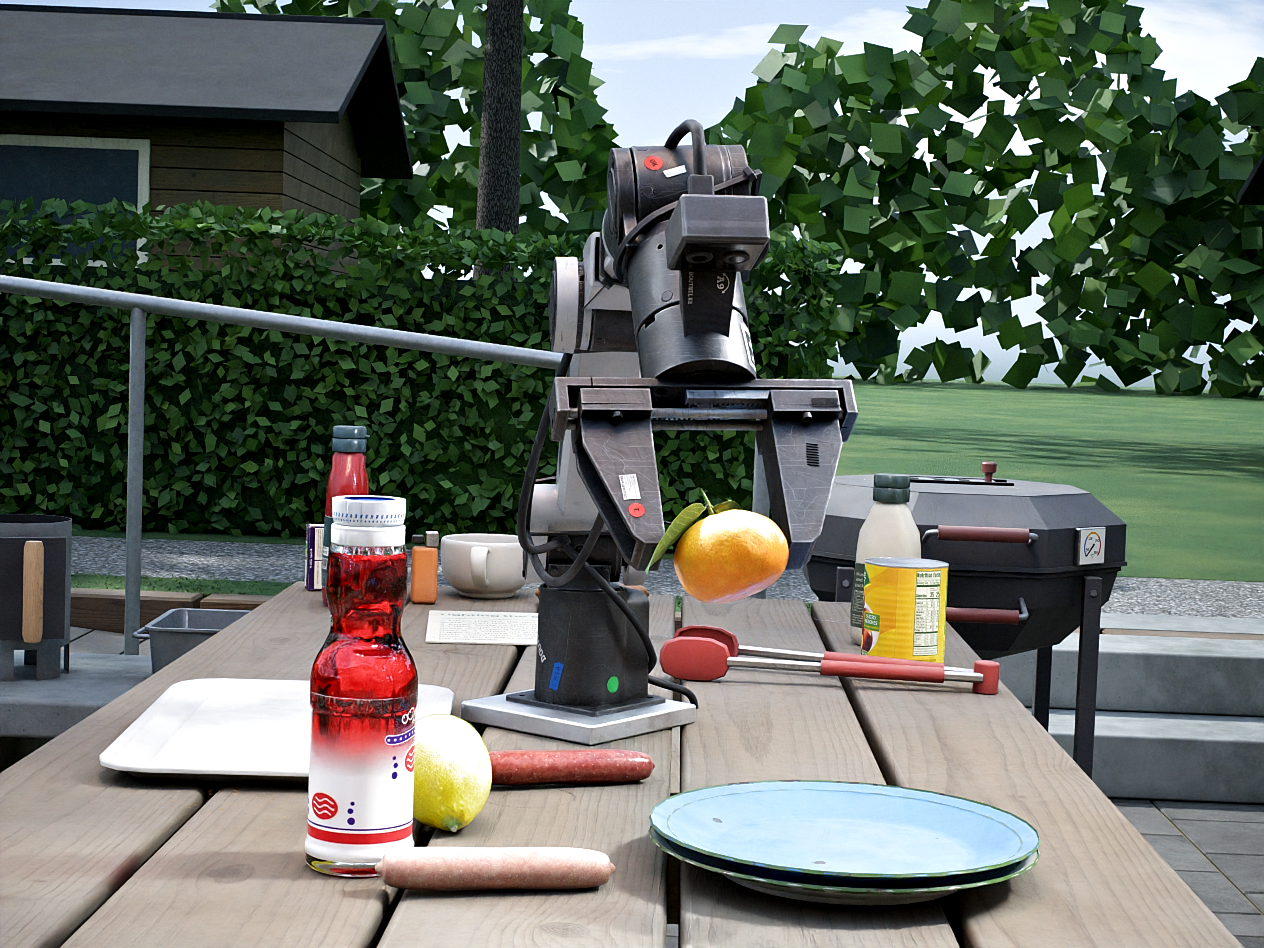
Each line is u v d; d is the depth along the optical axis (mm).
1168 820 4604
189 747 1411
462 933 1019
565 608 1538
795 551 966
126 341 7024
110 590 5506
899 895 1069
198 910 1041
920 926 1060
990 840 1171
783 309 6984
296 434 6969
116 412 6974
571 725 1496
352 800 1107
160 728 1442
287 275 6911
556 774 1343
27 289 4373
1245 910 3859
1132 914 1098
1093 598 2980
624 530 975
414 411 7018
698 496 6945
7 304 6990
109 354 7028
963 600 2951
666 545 949
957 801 1234
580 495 1499
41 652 3239
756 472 4371
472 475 7029
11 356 7036
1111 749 4759
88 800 1267
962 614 2891
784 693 1736
